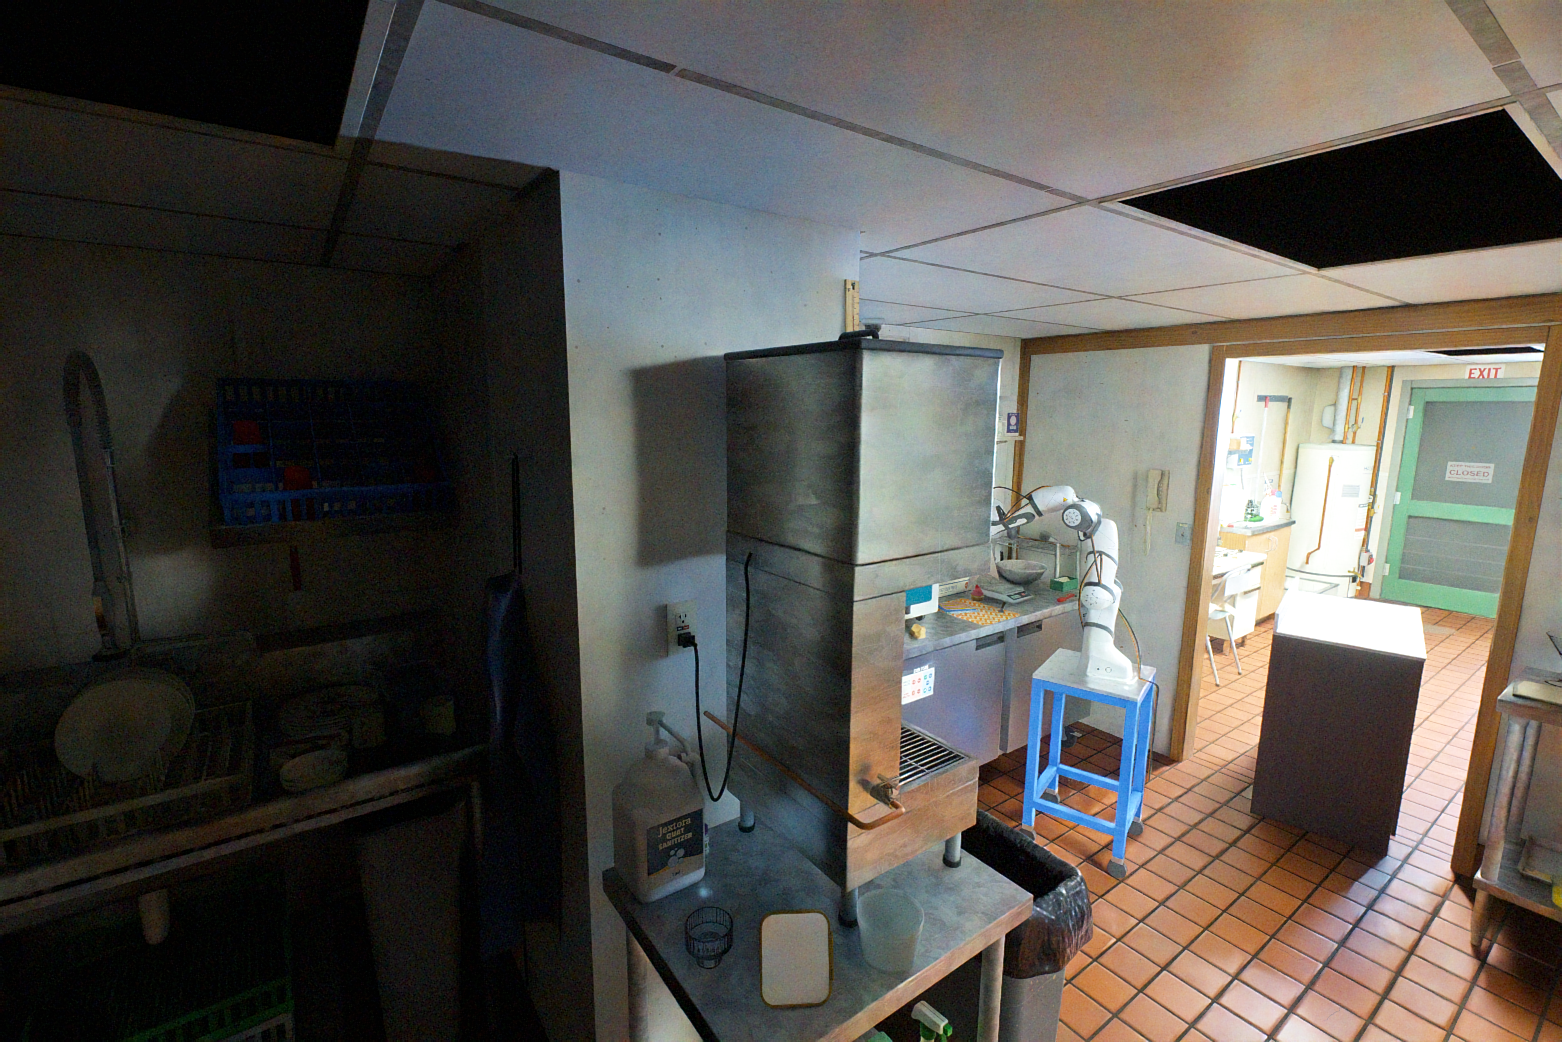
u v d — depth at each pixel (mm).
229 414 1967
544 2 710
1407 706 2754
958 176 1235
